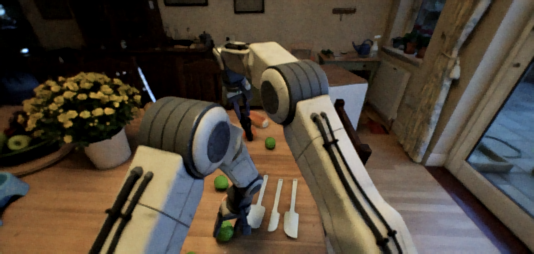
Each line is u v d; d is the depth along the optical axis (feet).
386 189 5.844
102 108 2.676
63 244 2.131
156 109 0.758
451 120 5.817
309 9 9.082
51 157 3.211
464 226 4.868
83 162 3.231
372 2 8.802
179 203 0.710
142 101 4.974
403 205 5.382
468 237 4.641
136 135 3.879
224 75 1.890
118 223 0.636
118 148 3.060
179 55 8.911
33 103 2.398
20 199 2.628
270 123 4.218
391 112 8.193
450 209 5.267
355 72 10.392
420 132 6.333
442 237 4.647
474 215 5.096
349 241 0.795
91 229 2.270
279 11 9.194
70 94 2.377
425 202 5.456
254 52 1.142
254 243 2.122
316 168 0.907
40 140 3.155
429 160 6.520
